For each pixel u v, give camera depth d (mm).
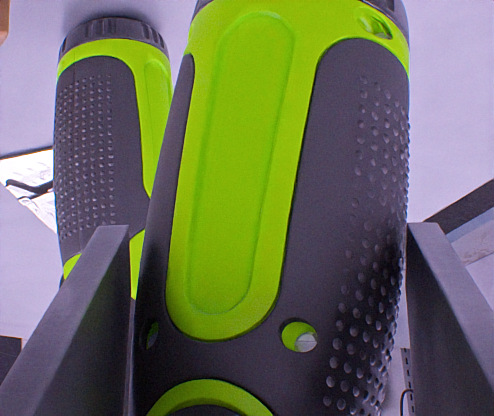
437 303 132
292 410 142
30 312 594
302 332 150
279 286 148
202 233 153
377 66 166
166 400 146
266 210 150
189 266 152
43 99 396
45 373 104
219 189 155
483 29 374
